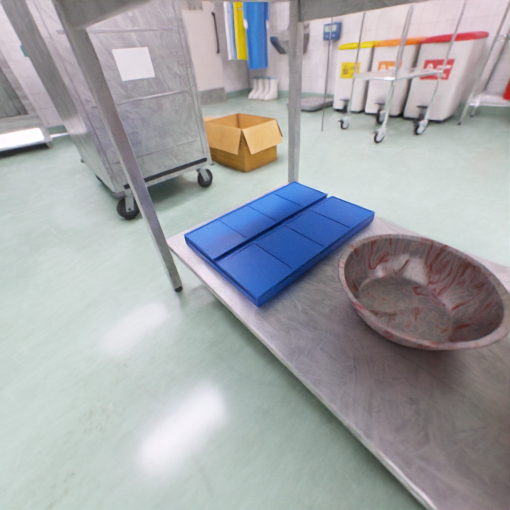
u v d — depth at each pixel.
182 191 1.664
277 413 0.630
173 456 0.578
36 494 0.548
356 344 0.526
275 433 0.598
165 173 1.393
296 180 1.136
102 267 1.121
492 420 0.410
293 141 1.019
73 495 0.542
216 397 0.670
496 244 1.052
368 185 1.544
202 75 3.924
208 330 0.832
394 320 0.561
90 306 0.948
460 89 2.337
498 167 1.605
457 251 0.579
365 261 0.653
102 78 0.544
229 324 0.845
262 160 1.878
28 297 1.008
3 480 0.570
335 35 3.045
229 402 0.658
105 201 1.635
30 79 2.830
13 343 0.847
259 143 1.726
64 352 0.806
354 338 0.537
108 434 0.622
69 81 0.983
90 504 0.529
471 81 2.422
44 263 1.173
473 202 1.313
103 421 0.645
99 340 0.831
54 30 0.904
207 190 1.647
